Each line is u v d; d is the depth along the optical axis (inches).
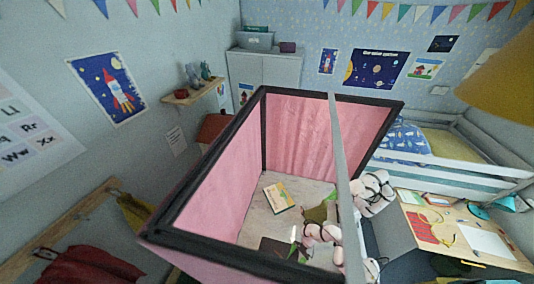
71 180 24.72
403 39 64.56
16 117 19.00
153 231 14.73
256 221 52.01
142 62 32.44
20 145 19.59
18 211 20.26
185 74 44.47
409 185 63.42
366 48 69.00
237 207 42.67
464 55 63.72
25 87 19.31
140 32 31.16
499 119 62.98
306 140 54.04
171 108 41.56
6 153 18.72
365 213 43.57
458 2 55.33
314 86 83.97
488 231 54.10
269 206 56.14
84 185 26.39
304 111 47.23
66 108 22.97
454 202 60.34
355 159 54.26
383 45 67.12
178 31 39.88
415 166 58.39
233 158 34.53
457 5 55.68
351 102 40.69
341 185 18.52
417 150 56.17
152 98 35.86
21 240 20.87
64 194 24.20
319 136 51.81
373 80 76.23
